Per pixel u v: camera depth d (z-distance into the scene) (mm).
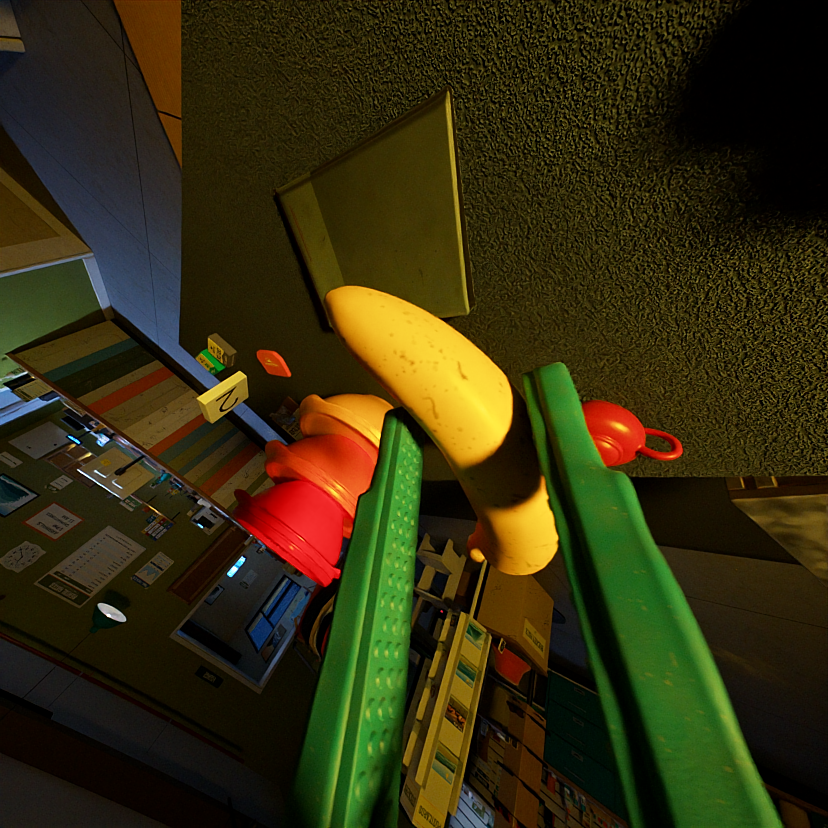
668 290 242
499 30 204
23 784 2729
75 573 4449
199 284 606
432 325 83
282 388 738
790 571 1261
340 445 442
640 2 175
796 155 182
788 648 1545
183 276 617
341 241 345
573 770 2968
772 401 259
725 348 250
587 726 3099
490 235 276
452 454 86
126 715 4237
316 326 499
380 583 70
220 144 368
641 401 307
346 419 429
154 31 1044
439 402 78
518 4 195
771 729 2099
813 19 157
